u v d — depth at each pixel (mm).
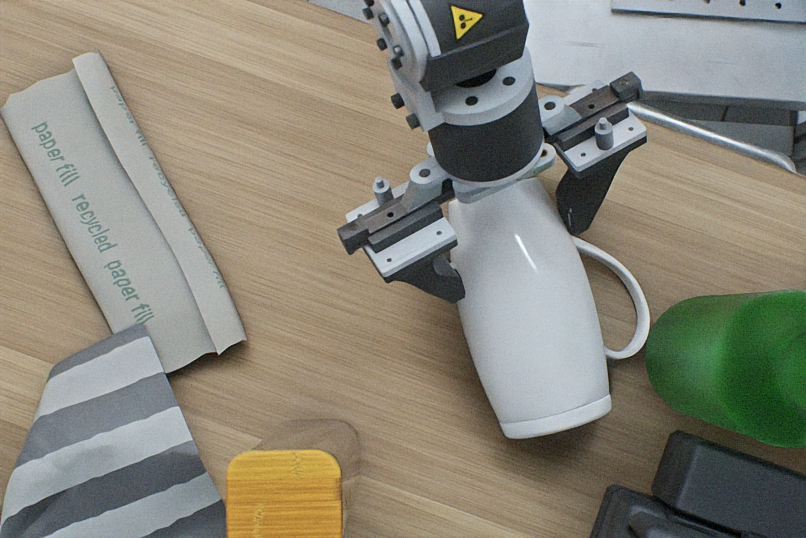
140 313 704
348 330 718
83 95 711
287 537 540
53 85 709
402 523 714
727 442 714
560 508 713
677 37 1153
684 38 1153
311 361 717
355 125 722
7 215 722
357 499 714
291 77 723
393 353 717
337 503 540
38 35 725
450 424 715
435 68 498
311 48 724
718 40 1153
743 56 1152
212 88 723
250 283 719
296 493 540
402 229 591
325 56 724
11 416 717
